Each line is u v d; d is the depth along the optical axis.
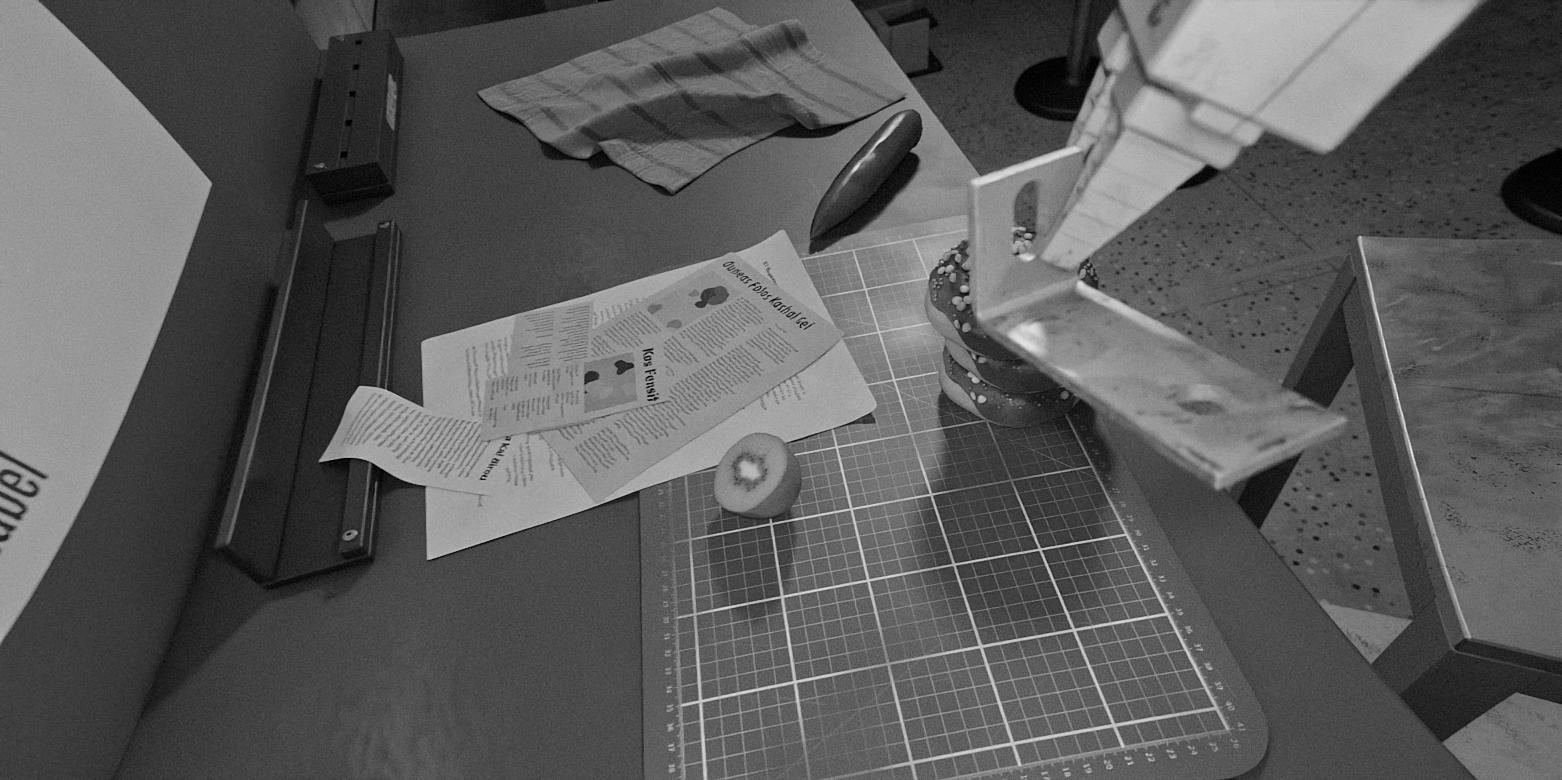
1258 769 0.404
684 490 0.535
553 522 0.532
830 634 0.461
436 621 0.494
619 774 0.426
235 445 0.602
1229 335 1.810
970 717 0.426
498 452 0.574
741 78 0.892
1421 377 0.652
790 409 0.572
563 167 0.809
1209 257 1.979
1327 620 0.448
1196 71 0.195
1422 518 0.581
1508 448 0.606
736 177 0.773
